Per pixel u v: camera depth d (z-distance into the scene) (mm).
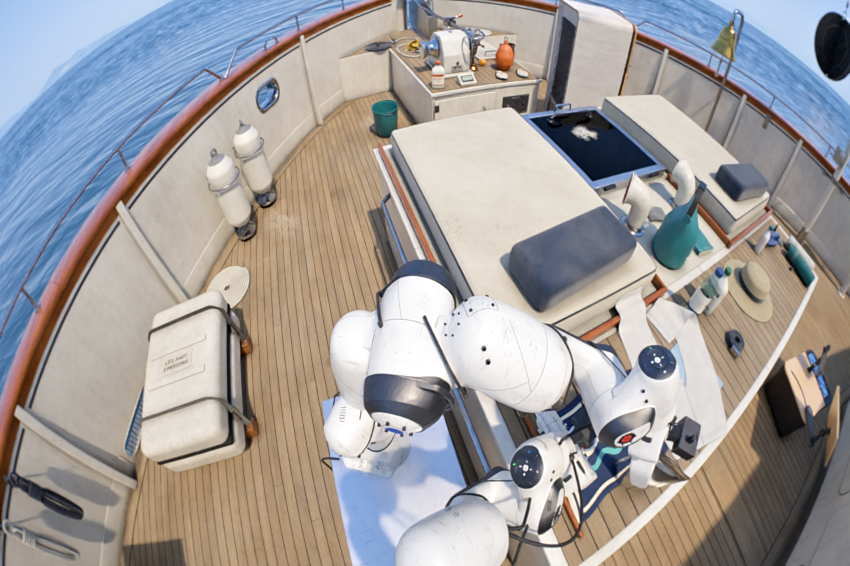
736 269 1188
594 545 685
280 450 1398
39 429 644
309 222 2282
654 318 1068
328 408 1038
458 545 340
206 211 1937
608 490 763
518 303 981
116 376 1205
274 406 1522
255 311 1850
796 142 1970
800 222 2235
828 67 1148
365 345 457
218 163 1747
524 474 543
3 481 374
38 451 620
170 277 1611
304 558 1128
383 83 3462
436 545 330
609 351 568
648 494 740
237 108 2050
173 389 1160
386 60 3292
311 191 2489
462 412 1010
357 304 1876
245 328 1781
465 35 2514
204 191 1888
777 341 968
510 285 1020
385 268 2025
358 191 2464
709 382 906
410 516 852
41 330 729
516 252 974
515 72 2754
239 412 1297
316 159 2754
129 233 1298
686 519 1118
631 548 1097
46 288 834
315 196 2450
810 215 2018
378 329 430
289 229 2248
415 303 425
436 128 1574
